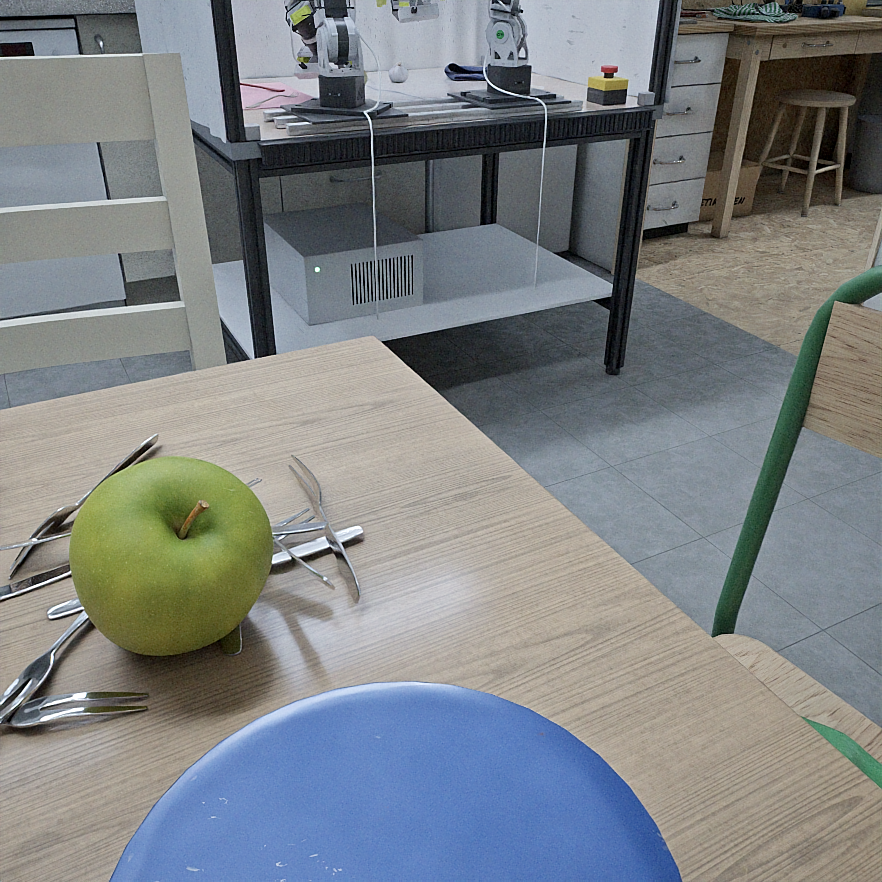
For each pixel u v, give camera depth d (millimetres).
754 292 2911
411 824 268
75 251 853
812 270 3109
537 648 426
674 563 1647
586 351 2485
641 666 416
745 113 3192
